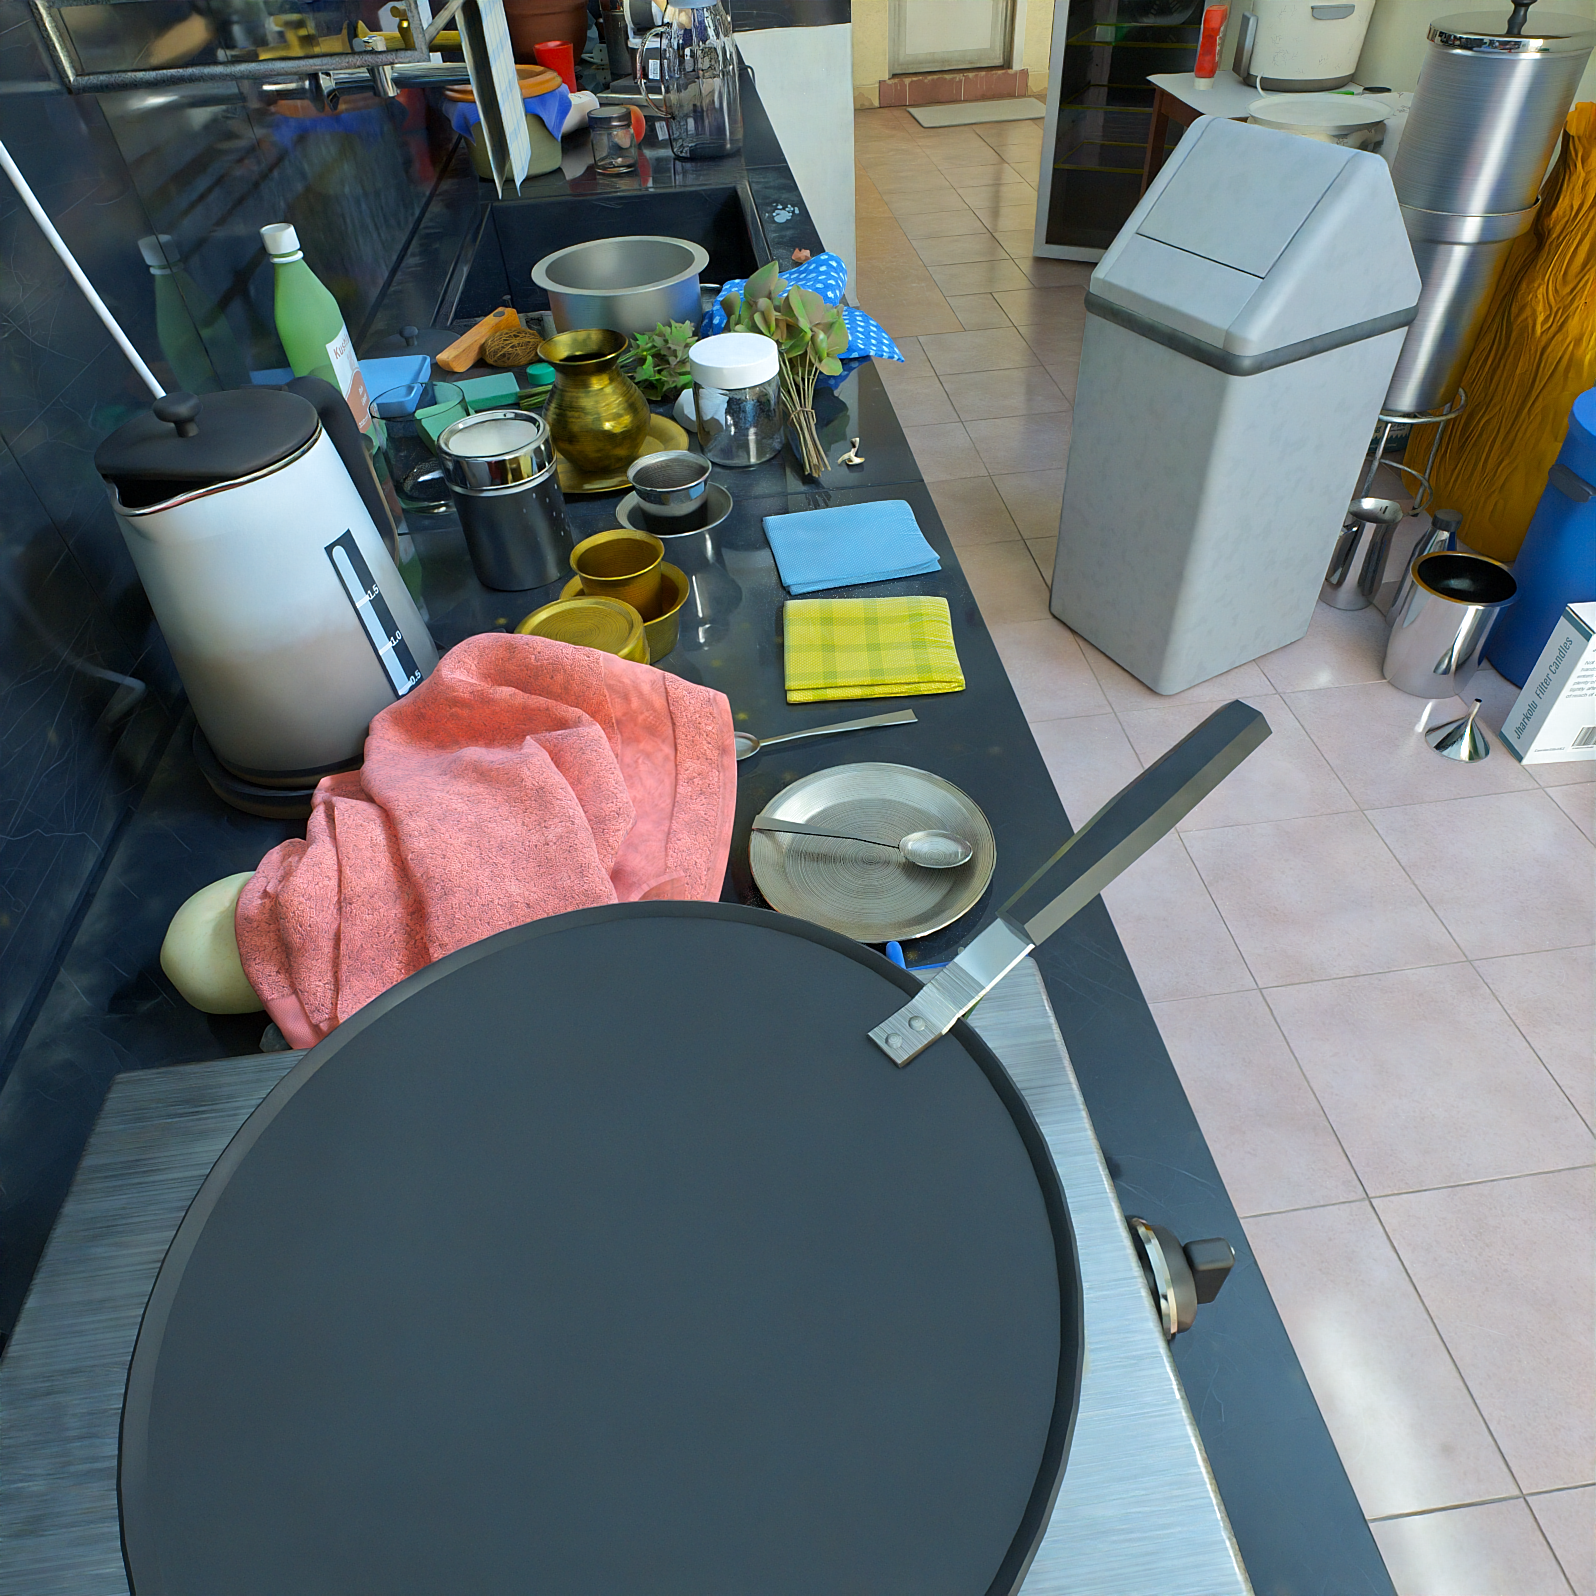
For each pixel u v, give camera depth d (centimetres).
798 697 73.4
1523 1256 119.9
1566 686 165.5
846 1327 30.5
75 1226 39.7
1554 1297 116.6
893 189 440.4
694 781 61.0
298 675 62.6
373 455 105.4
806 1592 26.0
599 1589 26.3
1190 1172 48.1
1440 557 186.4
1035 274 358.6
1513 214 180.2
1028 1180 33.4
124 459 56.6
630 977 39.9
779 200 162.6
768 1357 30.0
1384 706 189.6
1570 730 172.1
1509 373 207.6
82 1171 41.3
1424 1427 108.3
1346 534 203.6
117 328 62.9
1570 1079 135.4
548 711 61.6
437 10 196.6
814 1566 26.4
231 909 55.1
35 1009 57.9
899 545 87.3
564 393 95.1
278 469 57.1
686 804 60.4
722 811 60.3
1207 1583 30.3
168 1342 31.1
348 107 134.8
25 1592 31.5
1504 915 154.8
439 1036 38.4
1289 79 255.5
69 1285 38.1
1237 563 177.7
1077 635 209.4
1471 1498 103.6
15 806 58.5
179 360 83.0
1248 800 174.3
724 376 92.2
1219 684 196.3
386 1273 32.2
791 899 60.1
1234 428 157.2
